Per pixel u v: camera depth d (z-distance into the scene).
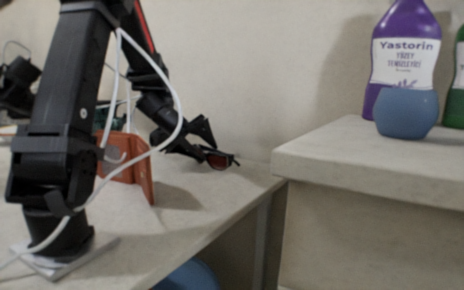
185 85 0.727
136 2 0.407
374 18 0.466
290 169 0.217
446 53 0.424
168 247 0.303
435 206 0.170
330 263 0.242
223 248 0.816
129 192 0.454
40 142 0.248
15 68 0.475
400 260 0.208
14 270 0.242
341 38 0.505
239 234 0.768
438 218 0.187
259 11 0.572
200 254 0.879
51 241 0.251
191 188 0.478
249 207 0.426
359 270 0.229
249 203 0.426
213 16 0.631
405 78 0.372
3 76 0.465
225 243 0.806
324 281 0.250
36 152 0.248
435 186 0.166
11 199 0.247
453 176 0.161
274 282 0.750
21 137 0.249
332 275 0.244
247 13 0.587
